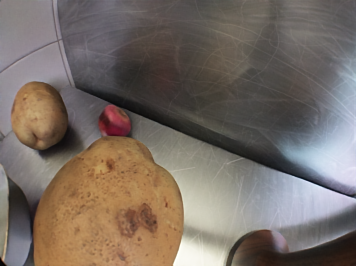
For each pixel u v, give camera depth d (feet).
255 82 0.330
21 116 0.219
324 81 0.224
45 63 0.510
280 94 0.316
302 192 0.365
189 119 0.526
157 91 0.498
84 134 0.448
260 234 0.242
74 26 0.409
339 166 0.324
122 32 0.374
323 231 0.238
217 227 0.294
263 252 0.190
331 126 0.275
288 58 0.246
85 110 0.543
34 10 0.241
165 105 0.529
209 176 0.403
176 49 0.359
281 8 0.176
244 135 0.464
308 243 0.224
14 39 0.224
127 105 0.633
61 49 0.577
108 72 0.534
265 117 0.383
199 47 0.331
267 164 0.505
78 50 0.511
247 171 0.425
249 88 0.350
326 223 0.257
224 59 0.327
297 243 0.234
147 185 0.167
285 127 0.368
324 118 0.278
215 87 0.395
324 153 0.339
